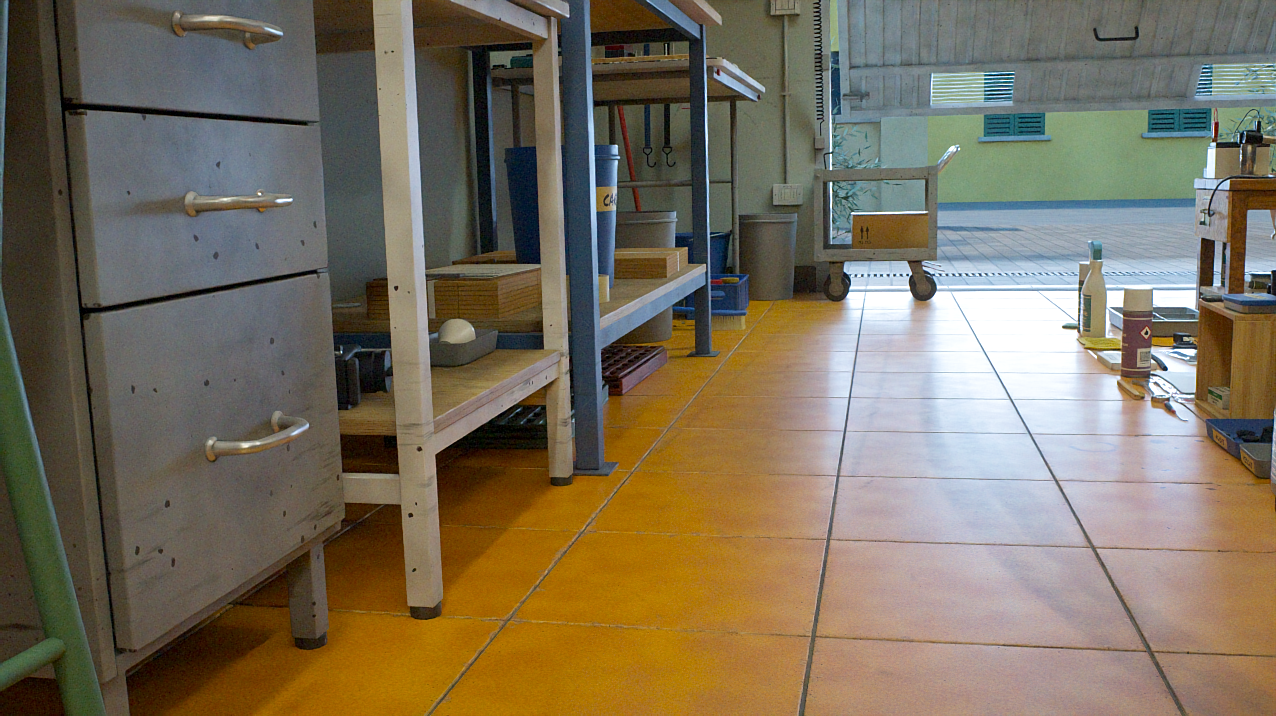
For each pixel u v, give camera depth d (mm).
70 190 840
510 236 3588
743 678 1126
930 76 5540
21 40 792
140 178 876
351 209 2511
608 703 1081
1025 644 1183
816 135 4684
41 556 662
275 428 1072
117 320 850
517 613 1314
